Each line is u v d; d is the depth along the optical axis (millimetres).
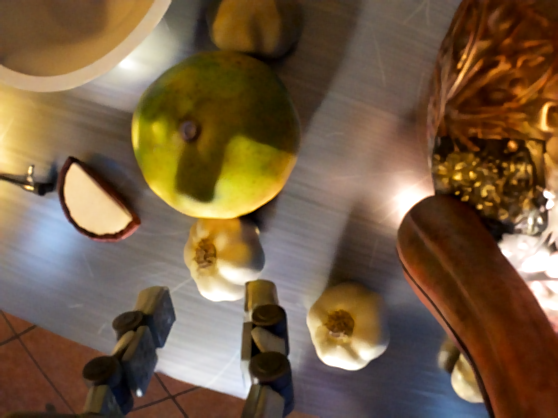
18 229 217
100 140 206
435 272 90
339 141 208
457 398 251
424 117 206
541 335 55
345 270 226
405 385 246
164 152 148
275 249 222
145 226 218
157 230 218
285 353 123
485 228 100
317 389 245
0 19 154
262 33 161
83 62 155
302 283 227
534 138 91
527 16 89
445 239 92
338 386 245
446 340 239
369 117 206
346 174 213
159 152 148
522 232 100
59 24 179
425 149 210
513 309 62
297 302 230
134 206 215
